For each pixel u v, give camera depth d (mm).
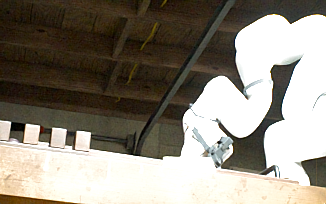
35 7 4904
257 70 1955
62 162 1240
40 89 6043
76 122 5948
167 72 5655
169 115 6170
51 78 5676
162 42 5217
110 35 5180
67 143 5886
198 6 4681
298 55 2126
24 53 5542
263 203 1279
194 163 1332
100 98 6109
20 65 5664
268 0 4602
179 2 4666
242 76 1995
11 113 5878
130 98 5768
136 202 1242
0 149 1228
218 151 1680
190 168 1330
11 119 5864
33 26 5112
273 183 1293
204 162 1329
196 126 1795
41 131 5815
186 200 1257
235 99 1865
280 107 5935
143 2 4433
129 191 1245
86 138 1285
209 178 1275
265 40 1979
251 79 1973
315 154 1897
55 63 5661
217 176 1279
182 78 4581
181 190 1261
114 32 5135
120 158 1401
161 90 5802
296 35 2093
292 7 4656
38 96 6023
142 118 6058
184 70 4476
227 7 3768
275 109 5923
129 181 1250
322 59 2064
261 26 2016
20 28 5092
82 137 1284
